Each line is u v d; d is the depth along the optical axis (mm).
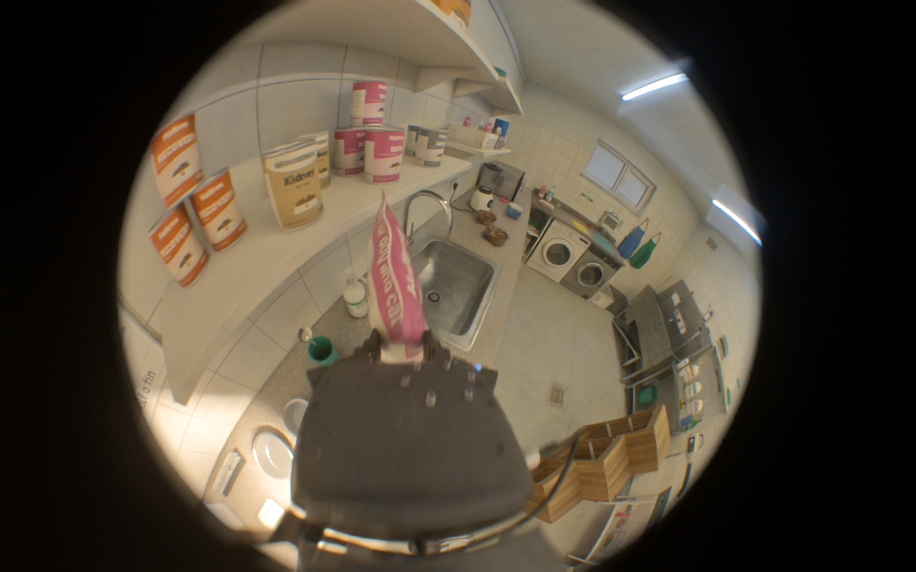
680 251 1227
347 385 78
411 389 81
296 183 152
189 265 83
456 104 627
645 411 569
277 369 426
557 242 2043
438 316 898
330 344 490
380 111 263
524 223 1407
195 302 87
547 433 1123
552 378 1496
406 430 54
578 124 1342
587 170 1775
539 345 1728
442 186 1059
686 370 540
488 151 702
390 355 191
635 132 793
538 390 1404
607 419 1164
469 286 1062
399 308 134
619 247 2012
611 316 2278
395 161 290
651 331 1270
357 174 332
